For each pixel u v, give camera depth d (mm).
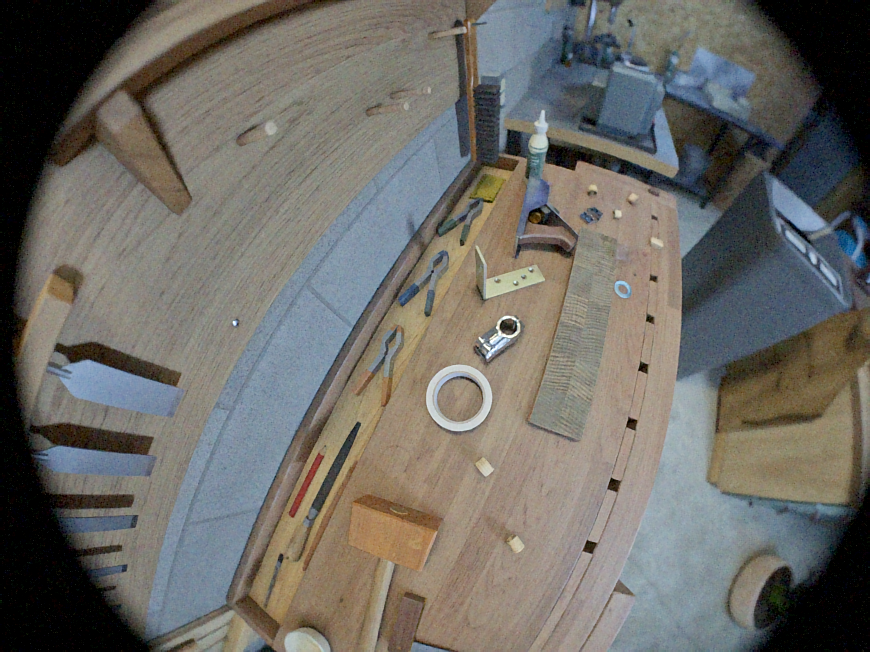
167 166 93
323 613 270
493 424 384
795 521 634
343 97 232
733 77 904
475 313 462
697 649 498
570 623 241
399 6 208
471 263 507
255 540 323
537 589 273
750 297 550
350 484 363
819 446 392
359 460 378
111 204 87
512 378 410
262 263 240
